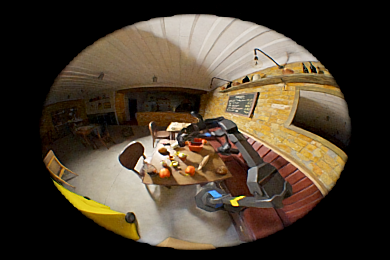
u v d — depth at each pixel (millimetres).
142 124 3190
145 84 2040
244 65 584
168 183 335
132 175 729
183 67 998
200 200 228
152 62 663
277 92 452
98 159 678
